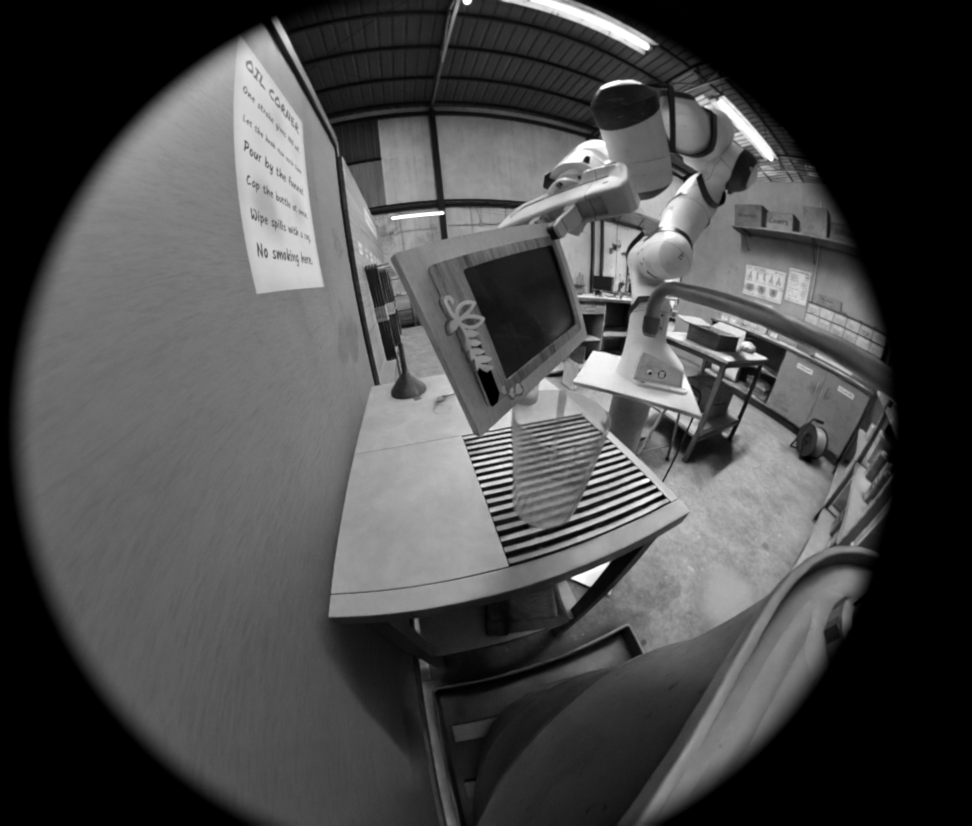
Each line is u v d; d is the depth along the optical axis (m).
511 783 0.114
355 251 0.737
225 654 0.098
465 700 0.557
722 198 0.251
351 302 0.740
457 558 0.281
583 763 0.076
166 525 0.095
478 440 0.479
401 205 4.807
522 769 0.127
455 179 4.663
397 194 4.683
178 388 0.122
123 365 0.072
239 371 0.202
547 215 0.238
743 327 1.766
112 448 0.064
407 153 4.078
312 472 0.346
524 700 0.452
